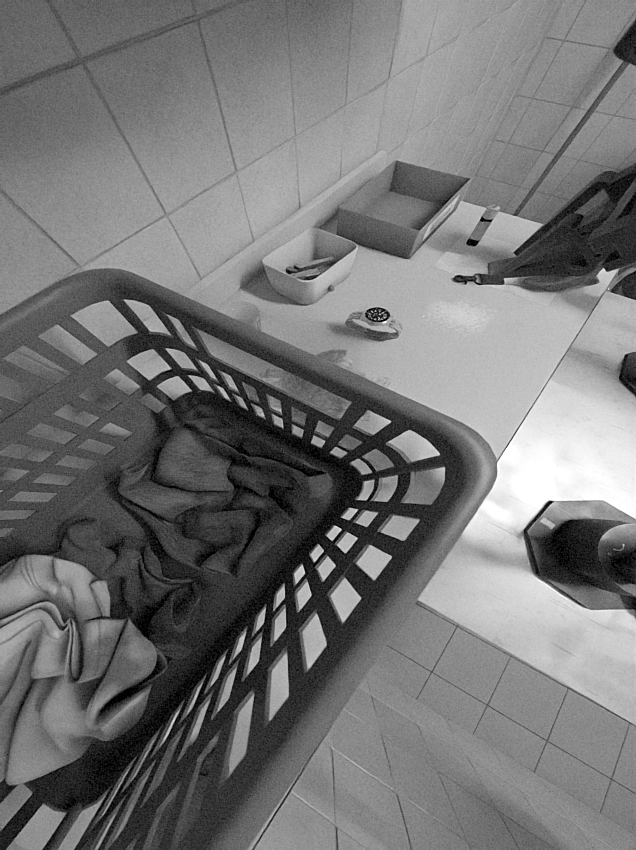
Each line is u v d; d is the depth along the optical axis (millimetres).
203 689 268
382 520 236
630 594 395
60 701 233
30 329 238
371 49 488
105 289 249
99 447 446
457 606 454
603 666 424
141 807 187
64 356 272
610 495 520
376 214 657
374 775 610
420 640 1062
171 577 373
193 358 328
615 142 1139
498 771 835
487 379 490
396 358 507
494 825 641
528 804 763
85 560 328
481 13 650
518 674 1022
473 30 668
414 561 157
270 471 366
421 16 525
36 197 294
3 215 285
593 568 417
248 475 366
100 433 360
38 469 326
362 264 599
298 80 425
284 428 396
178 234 437
